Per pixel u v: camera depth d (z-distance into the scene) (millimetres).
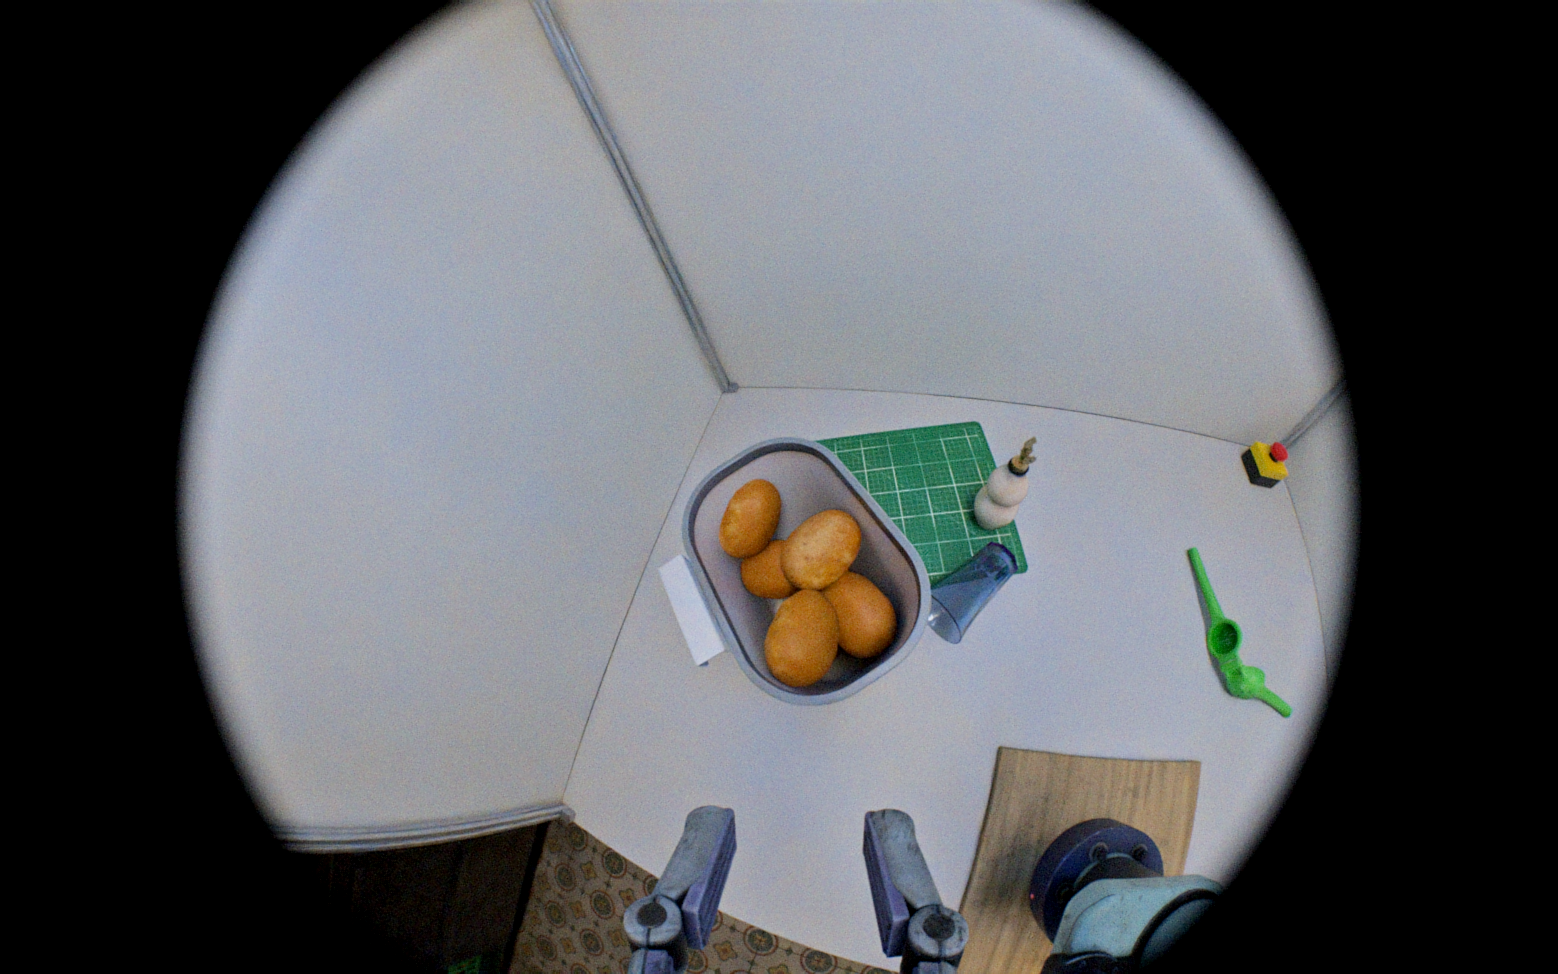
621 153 384
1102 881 158
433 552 295
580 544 494
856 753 417
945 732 399
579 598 501
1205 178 169
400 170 172
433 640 294
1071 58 154
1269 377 287
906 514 560
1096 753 321
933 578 500
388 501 247
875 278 493
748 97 303
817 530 348
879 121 297
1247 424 373
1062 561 454
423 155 184
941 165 320
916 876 55
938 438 611
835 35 219
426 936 434
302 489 171
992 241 380
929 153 312
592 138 349
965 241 395
